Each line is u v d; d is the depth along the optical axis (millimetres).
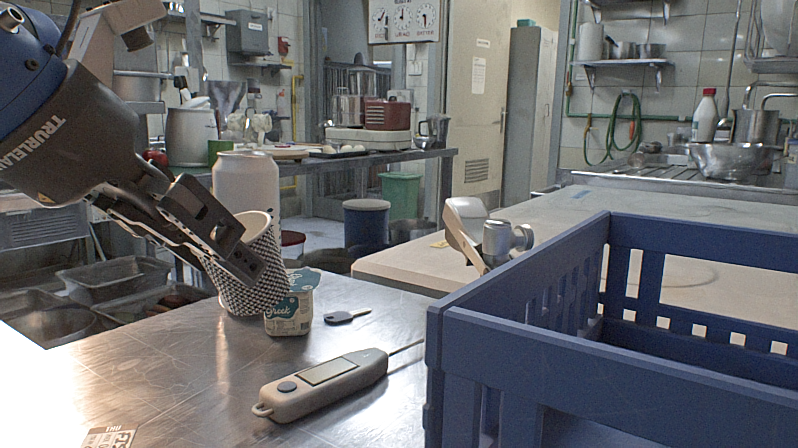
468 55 4436
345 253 3056
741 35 3053
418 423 377
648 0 3256
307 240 4297
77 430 360
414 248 840
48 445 344
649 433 194
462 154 4589
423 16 2825
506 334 220
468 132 4612
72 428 362
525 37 4953
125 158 301
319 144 2700
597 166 1829
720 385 179
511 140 5194
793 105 2974
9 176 282
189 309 574
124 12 310
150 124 3863
